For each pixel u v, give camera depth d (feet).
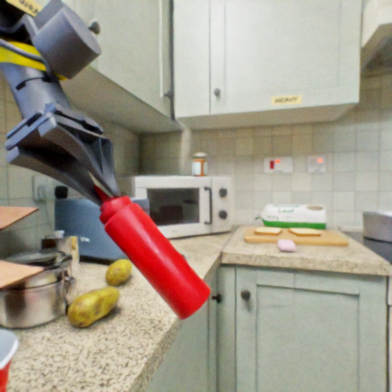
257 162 4.736
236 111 3.806
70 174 1.078
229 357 3.029
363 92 4.220
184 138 5.118
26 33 1.055
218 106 3.879
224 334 3.036
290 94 3.587
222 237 3.713
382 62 3.759
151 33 3.526
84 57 1.017
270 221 4.229
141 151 5.395
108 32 2.527
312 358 2.795
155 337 1.304
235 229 4.331
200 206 3.708
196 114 3.980
